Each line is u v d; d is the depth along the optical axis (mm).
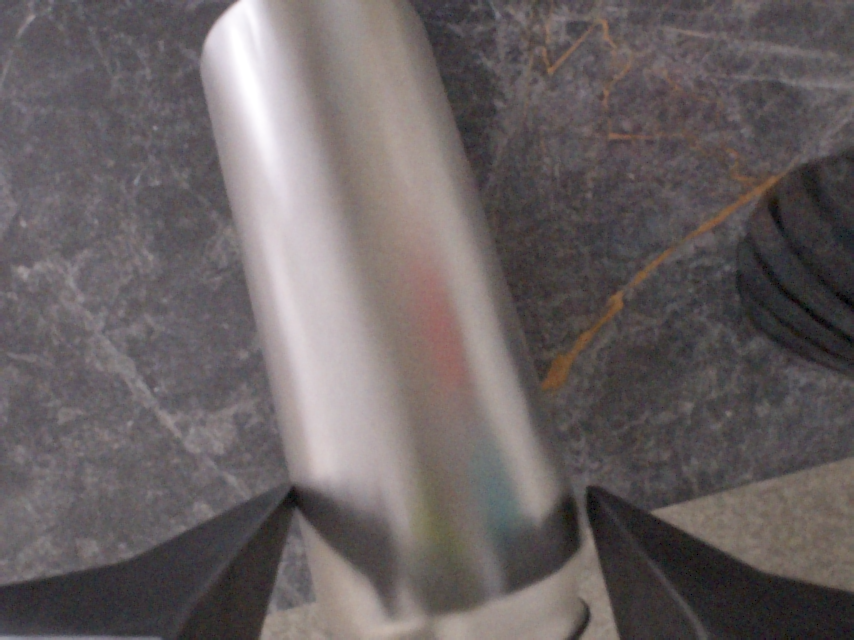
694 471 207
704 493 207
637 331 206
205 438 214
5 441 217
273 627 216
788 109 200
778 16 199
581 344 207
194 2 207
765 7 199
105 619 75
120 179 211
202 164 210
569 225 205
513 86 204
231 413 213
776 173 201
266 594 110
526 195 205
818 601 79
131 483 215
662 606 85
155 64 209
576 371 207
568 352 207
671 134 202
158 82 209
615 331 206
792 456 205
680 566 89
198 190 210
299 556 214
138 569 87
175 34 208
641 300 205
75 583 83
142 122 210
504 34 203
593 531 124
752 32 200
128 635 72
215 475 214
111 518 216
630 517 110
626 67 202
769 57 200
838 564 207
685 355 205
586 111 203
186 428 214
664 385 206
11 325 215
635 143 203
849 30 199
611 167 204
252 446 213
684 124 202
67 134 211
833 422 204
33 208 213
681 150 202
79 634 73
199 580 84
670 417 206
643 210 204
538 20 203
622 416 207
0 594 80
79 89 210
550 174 205
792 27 199
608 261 205
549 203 205
